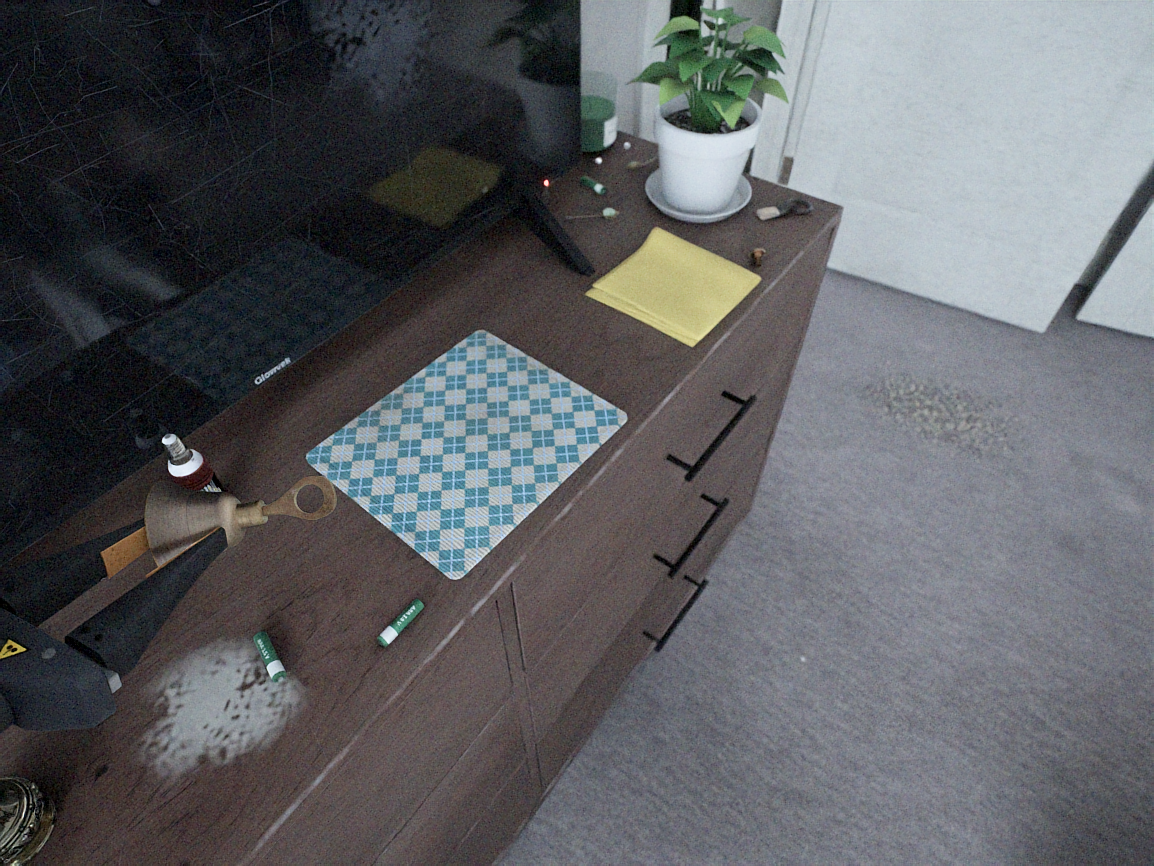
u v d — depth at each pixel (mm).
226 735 521
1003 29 1635
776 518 1666
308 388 751
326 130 596
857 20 1772
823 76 1898
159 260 532
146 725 527
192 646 566
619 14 1147
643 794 1286
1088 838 1230
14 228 449
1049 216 1845
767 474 1750
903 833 1239
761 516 1670
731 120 794
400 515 641
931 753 1324
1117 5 1509
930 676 1418
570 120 858
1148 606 1508
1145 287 1942
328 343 796
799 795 1281
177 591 400
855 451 1792
